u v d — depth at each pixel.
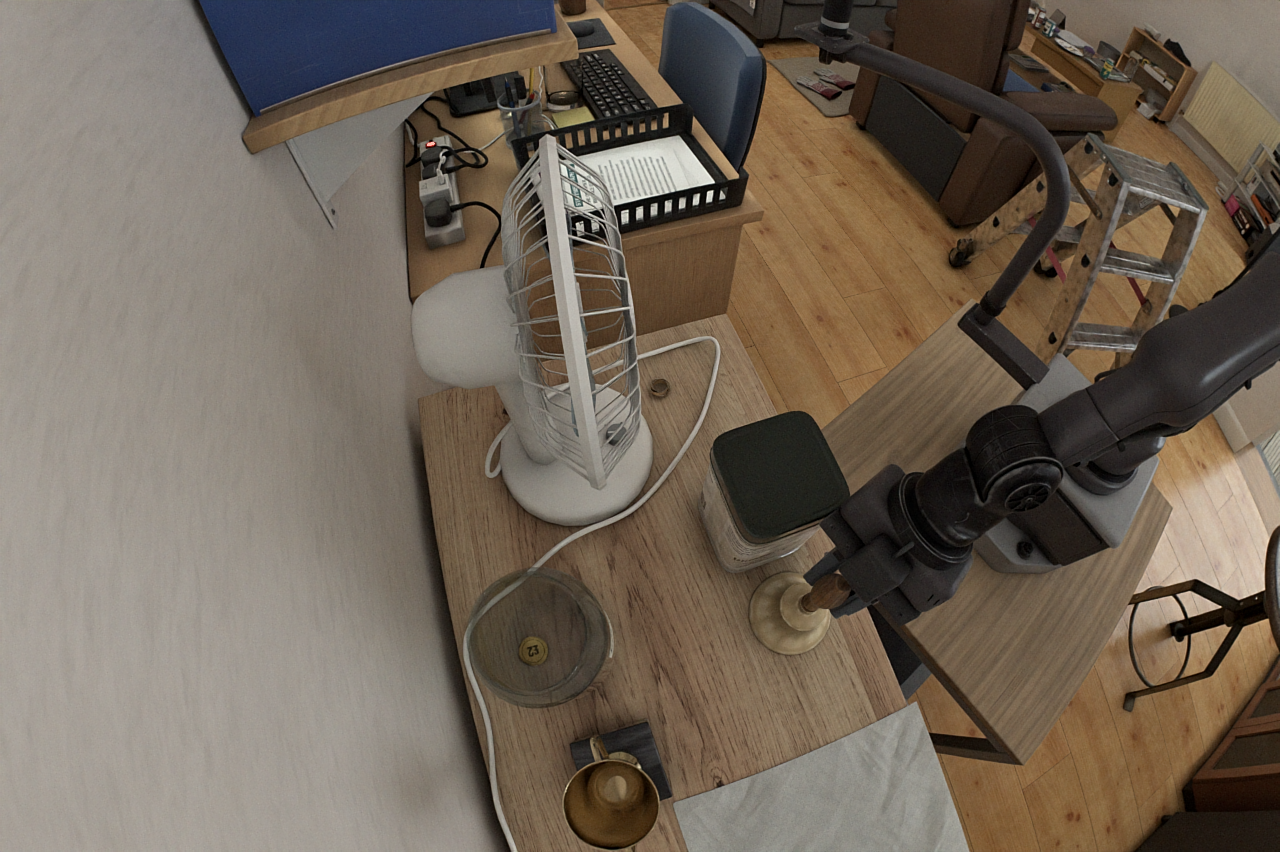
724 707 0.439
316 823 0.192
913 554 0.294
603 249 0.820
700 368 0.621
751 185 1.995
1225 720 0.850
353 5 0.284
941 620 0.575
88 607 0.120
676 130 0.957
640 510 0.538
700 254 0.916
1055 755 0.952
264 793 0.169
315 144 0.418
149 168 0.201
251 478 0.261
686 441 0.553
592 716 0.438
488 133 0.991
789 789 0.395
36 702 0.079
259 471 0.271
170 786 0.120
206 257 0.255
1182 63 2.172
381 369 0.562
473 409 0.601
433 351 0.330
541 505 0.519
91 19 0.134
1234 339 0.159
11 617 0.083
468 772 0.414
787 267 1.767
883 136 2.037
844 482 0.398
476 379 0.344
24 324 0.114
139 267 0.191
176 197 0.227
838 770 0.400
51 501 0.116
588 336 1.022
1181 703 0.932
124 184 0.180
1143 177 0.957
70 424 0.134
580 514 0.515
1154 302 1.160
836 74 2.461
